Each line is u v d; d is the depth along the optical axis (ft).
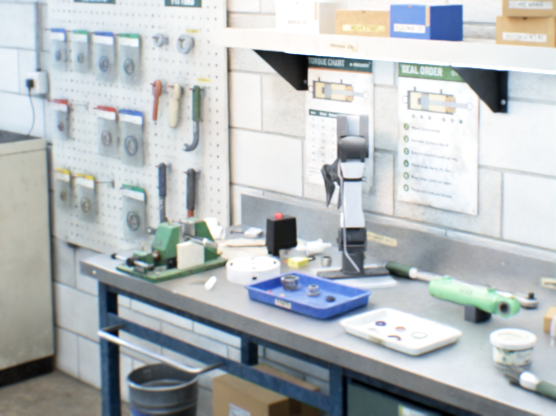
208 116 12.887
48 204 15.924
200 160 13.070
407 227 10.910
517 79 9.956
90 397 15.107
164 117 13.491
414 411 8.235
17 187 15.326
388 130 11.117
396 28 9.895
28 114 16.054
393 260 11.014
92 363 15.454
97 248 14.818
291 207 12.005
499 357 8.127
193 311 9.897
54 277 15.967
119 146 14.229
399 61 10.901
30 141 15.391
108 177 14.474
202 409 13.751
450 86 10.479
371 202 11.373
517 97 9.978
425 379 8.006
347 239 10.325
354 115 10.445
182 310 10.265
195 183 13.056
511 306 8.936
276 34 10.817
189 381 13.354
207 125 12.915
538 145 9.860
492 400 7.588
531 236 10.005
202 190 13.096
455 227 10.623
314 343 8.808
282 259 11.130
